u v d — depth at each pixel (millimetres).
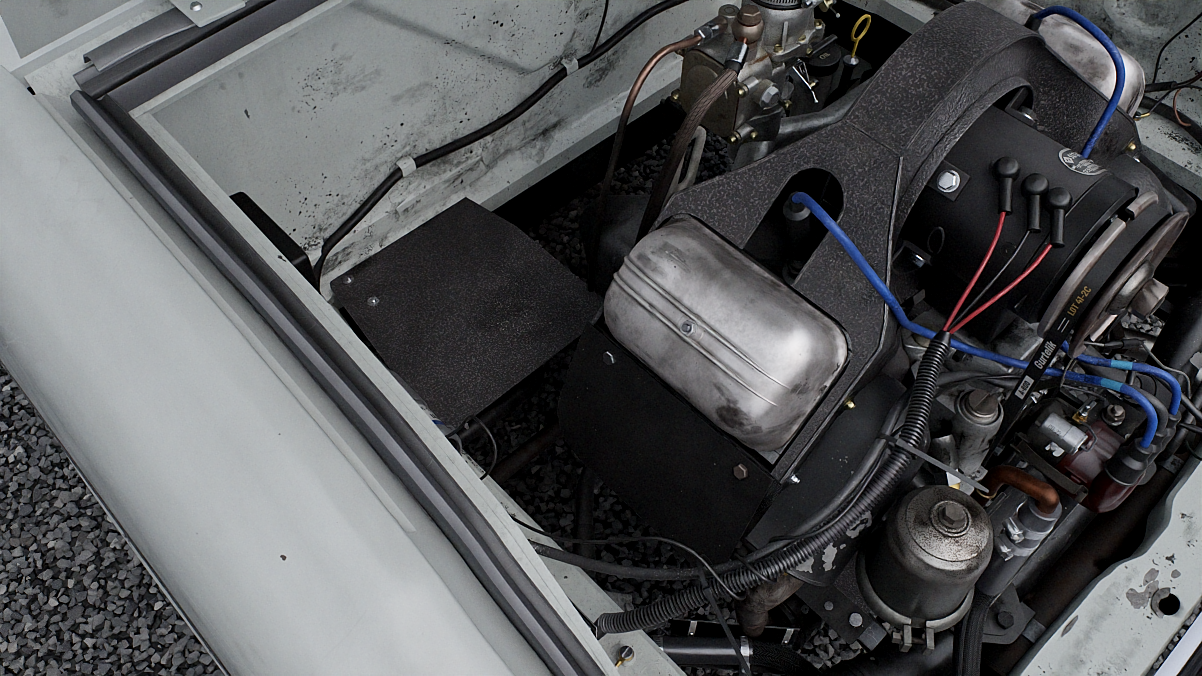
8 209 578
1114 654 898
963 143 777
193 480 509
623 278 789
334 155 905
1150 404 801
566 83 1078
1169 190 1098
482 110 1009
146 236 564
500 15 929
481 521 536
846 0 1322
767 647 958
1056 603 1021
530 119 1072
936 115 747
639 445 860
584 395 889
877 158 745
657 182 818
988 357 836
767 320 730
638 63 1149
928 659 912
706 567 722
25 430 1499
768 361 725
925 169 759
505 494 864
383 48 870
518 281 995
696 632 982
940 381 791
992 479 767
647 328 774
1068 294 736
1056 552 987
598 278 1248
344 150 910
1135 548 1063
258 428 513
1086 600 927
